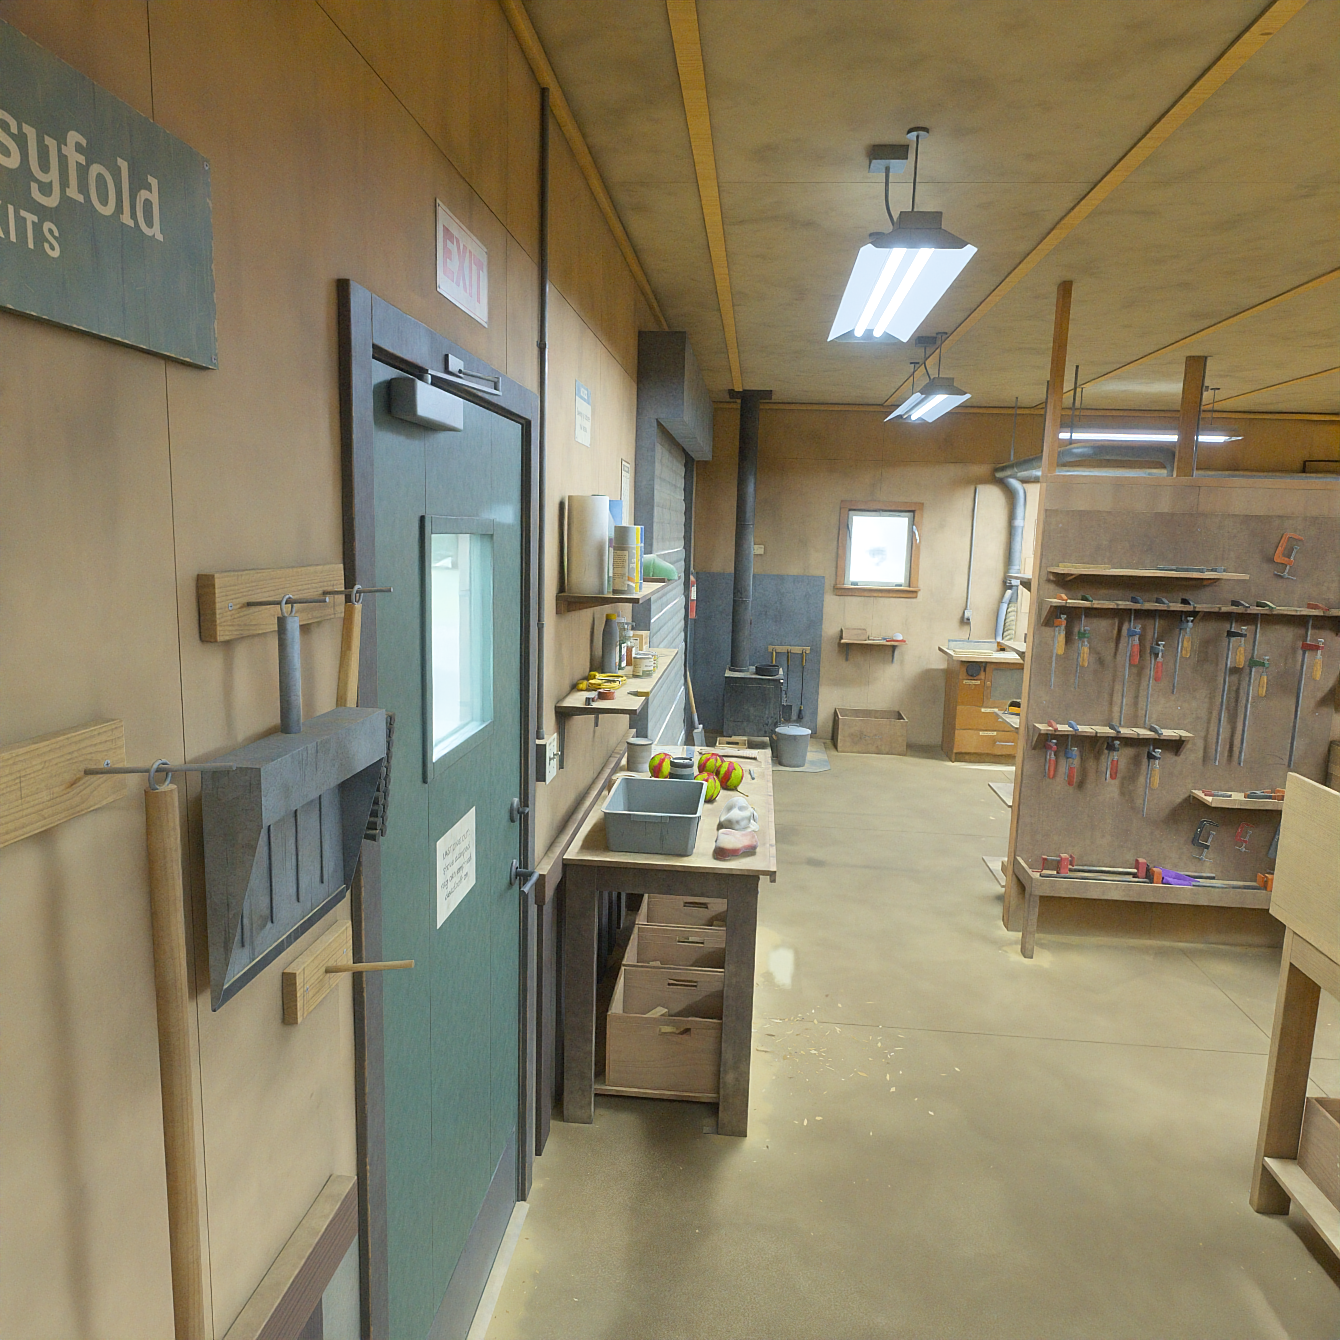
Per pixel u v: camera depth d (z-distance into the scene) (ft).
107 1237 2.838
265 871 3.347
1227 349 17.274
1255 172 9.064
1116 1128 9.674
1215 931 14.144
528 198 7.188
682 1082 9.502
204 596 3.155
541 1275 7.551
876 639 26.365
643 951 11.599
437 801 5.723
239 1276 3.616
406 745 5.167
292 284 3.693
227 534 3.317
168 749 3.033
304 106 3.727
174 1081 2.649
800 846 18.066
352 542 4.233
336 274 4.064
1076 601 13.189
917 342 17.001
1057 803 14.008
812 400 25.578
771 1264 7.737
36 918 2.498
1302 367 18.775
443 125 5.289
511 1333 7.001
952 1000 12.240
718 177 9.616
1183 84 7.373
